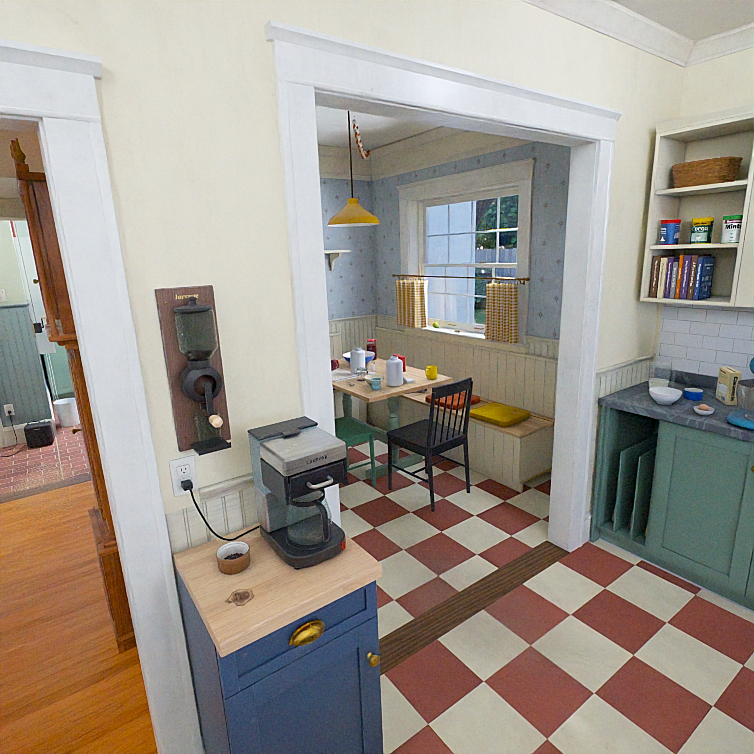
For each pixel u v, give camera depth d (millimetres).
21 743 1795
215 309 1351
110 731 1829
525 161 3438
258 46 1307
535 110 1954
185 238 1288
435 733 1778
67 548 3011
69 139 1090
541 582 2557
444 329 4543
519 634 2219
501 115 1850
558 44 1991
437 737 1763
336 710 1375
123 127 1161
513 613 2348
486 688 1953
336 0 1410
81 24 1080
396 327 5073
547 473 3781
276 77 1338
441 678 2006
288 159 1389
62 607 2497
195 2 1202
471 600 2438
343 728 1406
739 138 2428
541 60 1950
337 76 1434
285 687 1241
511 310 3652
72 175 1105
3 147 2369
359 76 1475
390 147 4587
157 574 1392
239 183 1344
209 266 1338
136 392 1265
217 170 1304
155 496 1343
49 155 1075
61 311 1841
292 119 1379
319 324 1553
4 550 3013
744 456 2164
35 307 5020
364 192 4959
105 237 1165
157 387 1316
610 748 1704
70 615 2438
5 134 2318
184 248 1291
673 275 2544
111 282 1190
